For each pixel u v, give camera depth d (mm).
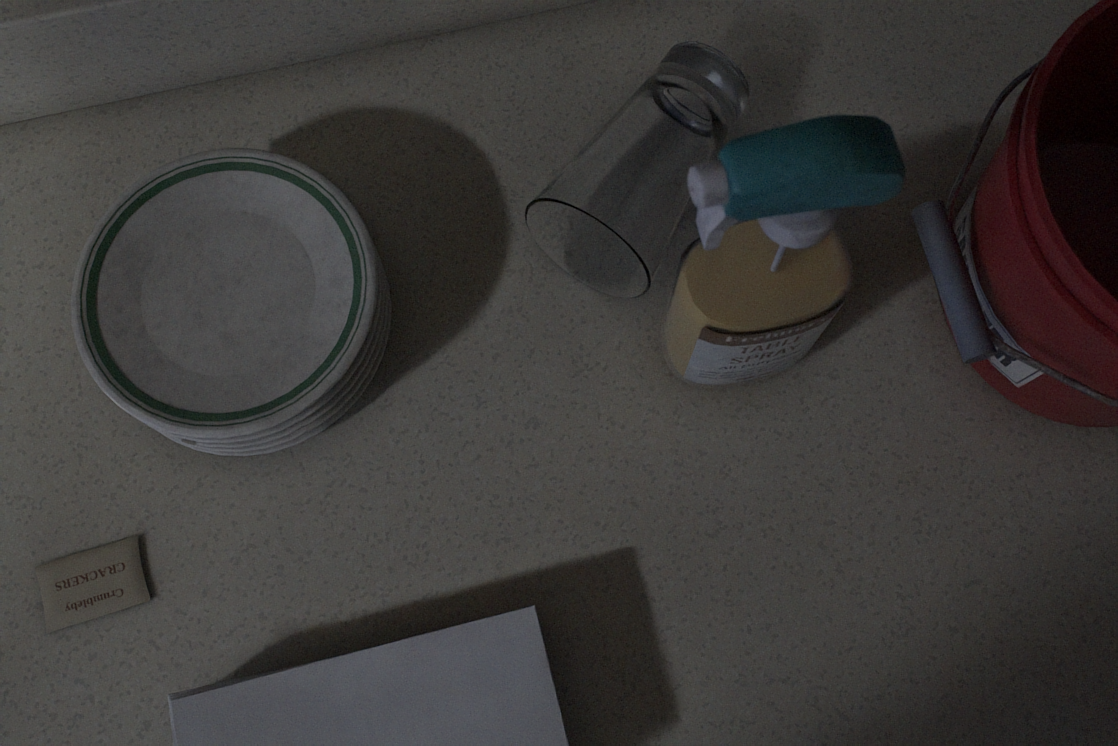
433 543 661
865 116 455
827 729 632
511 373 689
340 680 591
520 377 689
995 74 745
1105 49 597
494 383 688
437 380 688
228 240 651
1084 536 661
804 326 581
